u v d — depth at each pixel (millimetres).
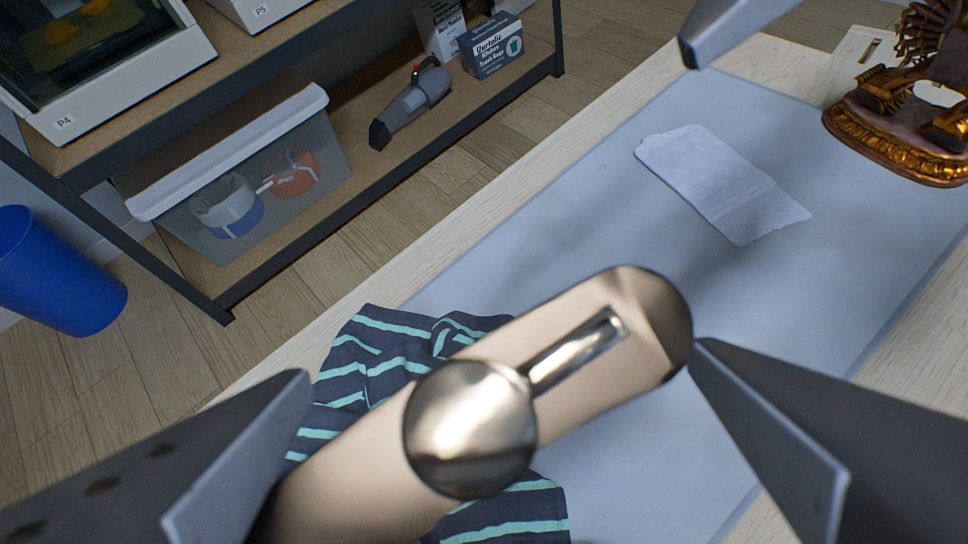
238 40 1217
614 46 1947
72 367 1539
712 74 554
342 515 84
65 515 58
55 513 59
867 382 349
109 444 1360
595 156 517
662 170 482
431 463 73
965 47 358
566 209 484
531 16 2181
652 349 91
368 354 417
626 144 518
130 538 54
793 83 528
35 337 1642
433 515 84
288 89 1428
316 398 415
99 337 1589
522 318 91
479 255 472
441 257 484
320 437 387
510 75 1783
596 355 86
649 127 526
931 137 414
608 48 1947
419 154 1653
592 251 450
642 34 1957
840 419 65
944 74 375
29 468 1364
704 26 94
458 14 1823
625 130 530
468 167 1714
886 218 414
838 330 369
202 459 69
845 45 1055
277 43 1171
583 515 332
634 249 443
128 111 1122
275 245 1518
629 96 565
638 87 571
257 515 84
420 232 1586
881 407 67
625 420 362
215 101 1144
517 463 74
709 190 457
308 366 442
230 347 1469
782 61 550
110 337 1580
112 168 1082
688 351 91
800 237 419
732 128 503
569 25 2087
